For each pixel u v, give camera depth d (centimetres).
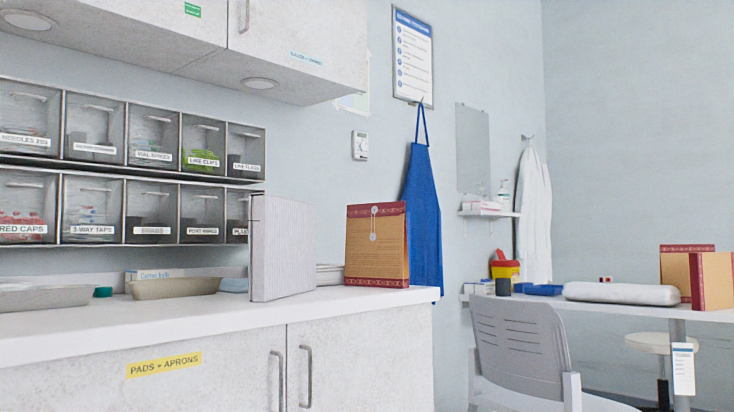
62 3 111.6
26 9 114.4
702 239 297.6
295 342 114.0
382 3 237.1
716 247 292.9
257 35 142.4
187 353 95.1
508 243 313.8
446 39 275.8
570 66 355.3
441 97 268.8
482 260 289.7
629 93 328.5
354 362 127.3
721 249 291.2
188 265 158.6
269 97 183.7
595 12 345.7
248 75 159.7
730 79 292.6
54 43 133.5
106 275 139.5
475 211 265.0
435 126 263.1
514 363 176.1
